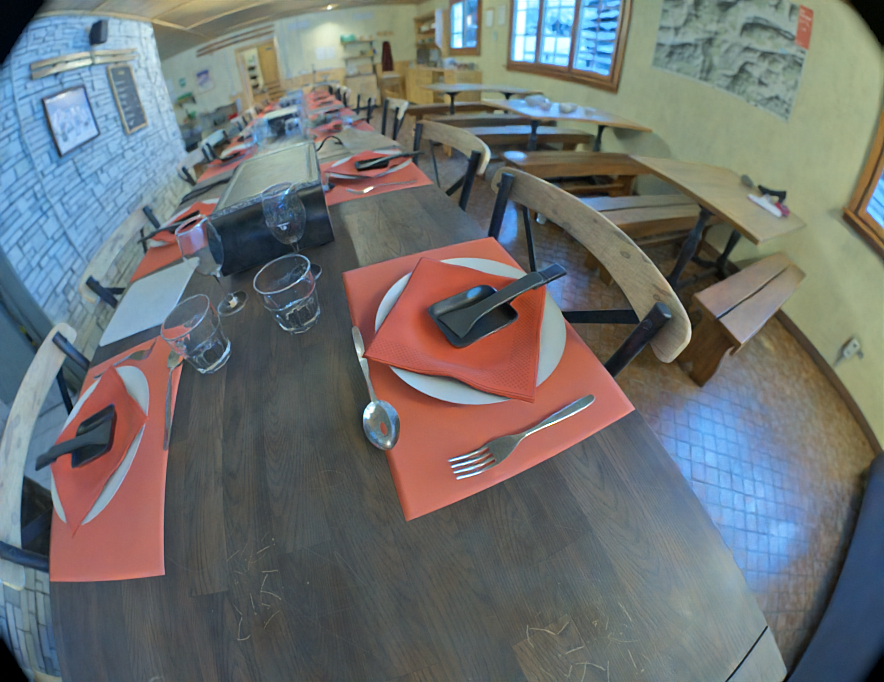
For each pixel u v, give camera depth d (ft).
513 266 1.663
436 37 14.613
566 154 6.738
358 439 1.029
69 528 0.554
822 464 2.858
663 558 0.735
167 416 1.020
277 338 1.329
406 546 0.811
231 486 0.888
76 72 2.150
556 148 11.209
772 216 3.293
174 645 0.504
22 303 2.151
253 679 0.509
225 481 0.896
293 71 16.649
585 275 5.807
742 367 4.302
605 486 0.909
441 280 1.479
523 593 0.721
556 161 6.239
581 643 0.613
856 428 3.071
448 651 0.624
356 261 1.703
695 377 4.134
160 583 0.624
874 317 2.546
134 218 2.119
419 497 0.906
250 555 0.752
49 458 0.670
